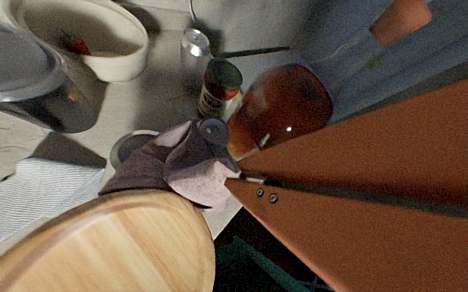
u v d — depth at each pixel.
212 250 0.112
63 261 0.079
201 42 0.265
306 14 0.850
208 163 0.099
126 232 0.096
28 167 0.166
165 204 0.110
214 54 0.623
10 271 0.069
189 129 0.170
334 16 0.839
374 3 0.714
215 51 0.611
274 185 1.455
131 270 0.090
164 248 0.102
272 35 0.803
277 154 0.061
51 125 0.178
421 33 0.663
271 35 0.796
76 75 0.246
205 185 0.094
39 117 0.159
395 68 0.776
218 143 0.204
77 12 0.232
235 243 0.889
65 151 0.204
